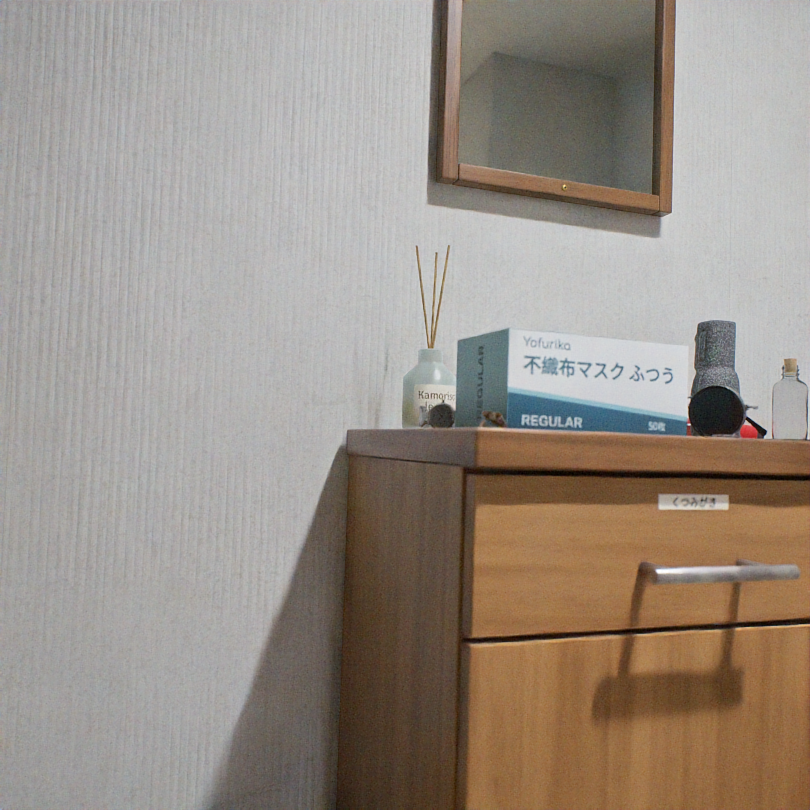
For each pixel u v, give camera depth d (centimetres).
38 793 78.9
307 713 88.4
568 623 59.1
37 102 80.8
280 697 87.4
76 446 81.1
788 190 114.5
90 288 82.0
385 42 94.0
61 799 79.6
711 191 109.8
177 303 84.9
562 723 58.7
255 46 88.7
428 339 85.4
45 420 80.2
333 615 89.7
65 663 80.1
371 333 92.3
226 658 85.5
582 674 59.4
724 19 111.5
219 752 85.0
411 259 94.3
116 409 82.5
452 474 60.5
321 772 88.7
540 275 100.1
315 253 90.3
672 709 62.0
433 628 62.7
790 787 65.8
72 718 80.2
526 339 64.5
